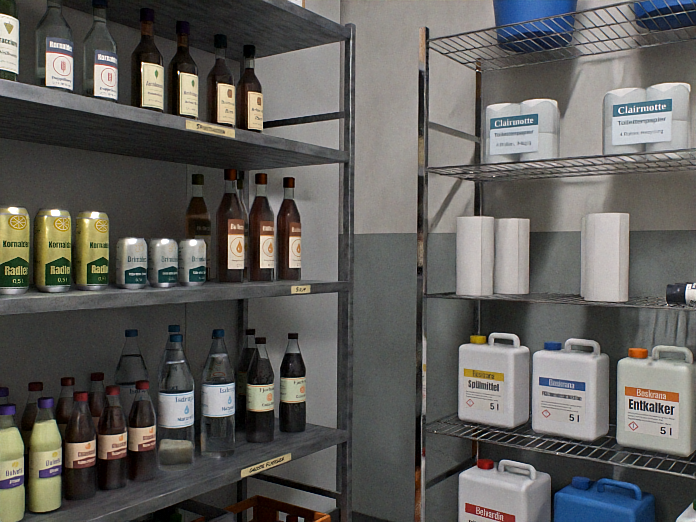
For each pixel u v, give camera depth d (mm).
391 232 2687
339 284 2035
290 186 2054
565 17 2024
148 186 2055
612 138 1933
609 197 2221
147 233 2055
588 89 2257
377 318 2725
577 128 2278
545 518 2137
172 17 1886
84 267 1467
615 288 1859
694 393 1842
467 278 2097
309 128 2665
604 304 1798
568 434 1996
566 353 2025
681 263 2101
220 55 2248
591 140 2252
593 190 2249
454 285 2534
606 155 1794
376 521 2723
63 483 1585
